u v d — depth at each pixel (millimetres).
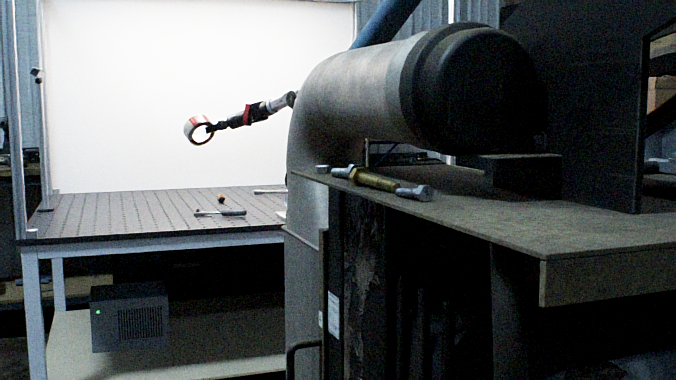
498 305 422
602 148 501
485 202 534
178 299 3528
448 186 635
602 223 441
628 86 473
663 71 2342
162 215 2468
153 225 2268
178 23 3133
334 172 705
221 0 3184
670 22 438
